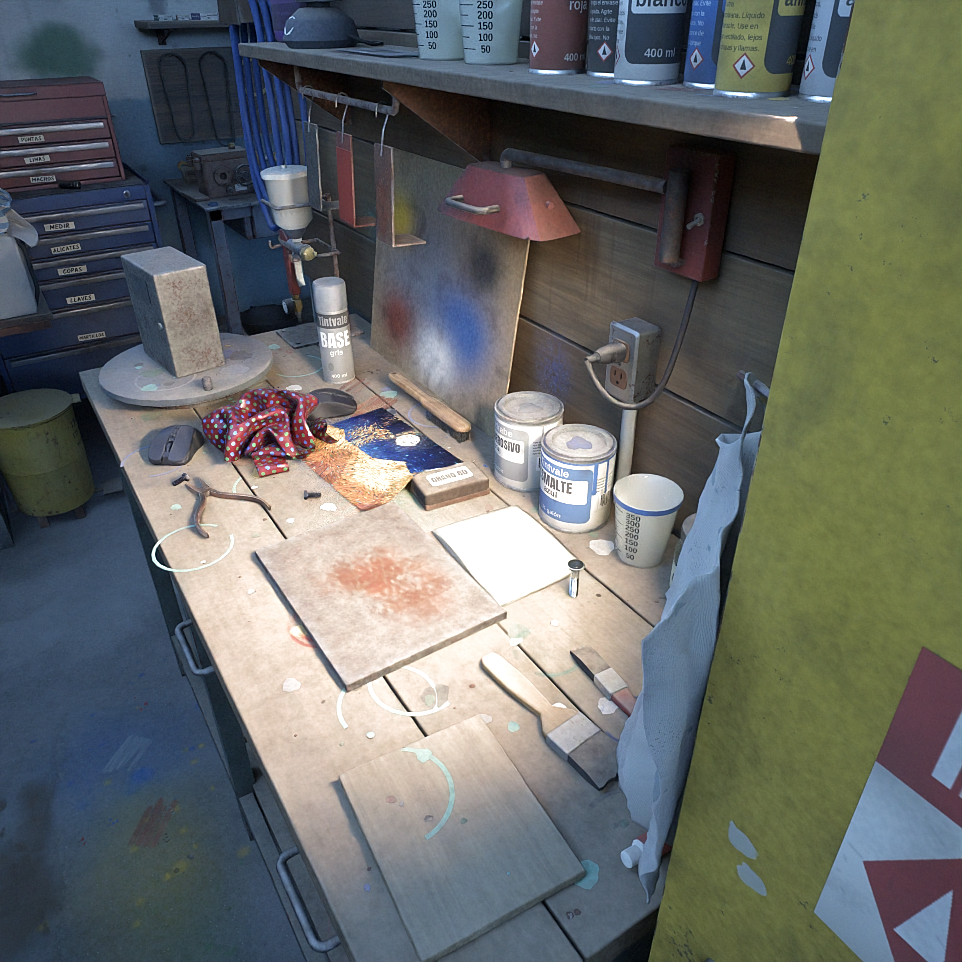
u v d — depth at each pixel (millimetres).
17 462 2495
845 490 327
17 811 1733
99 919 1529
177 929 1512
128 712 1970
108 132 2942
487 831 714
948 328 271
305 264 2123
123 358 1556
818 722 380
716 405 981
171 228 3548
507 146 1192
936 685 317
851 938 404
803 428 336
